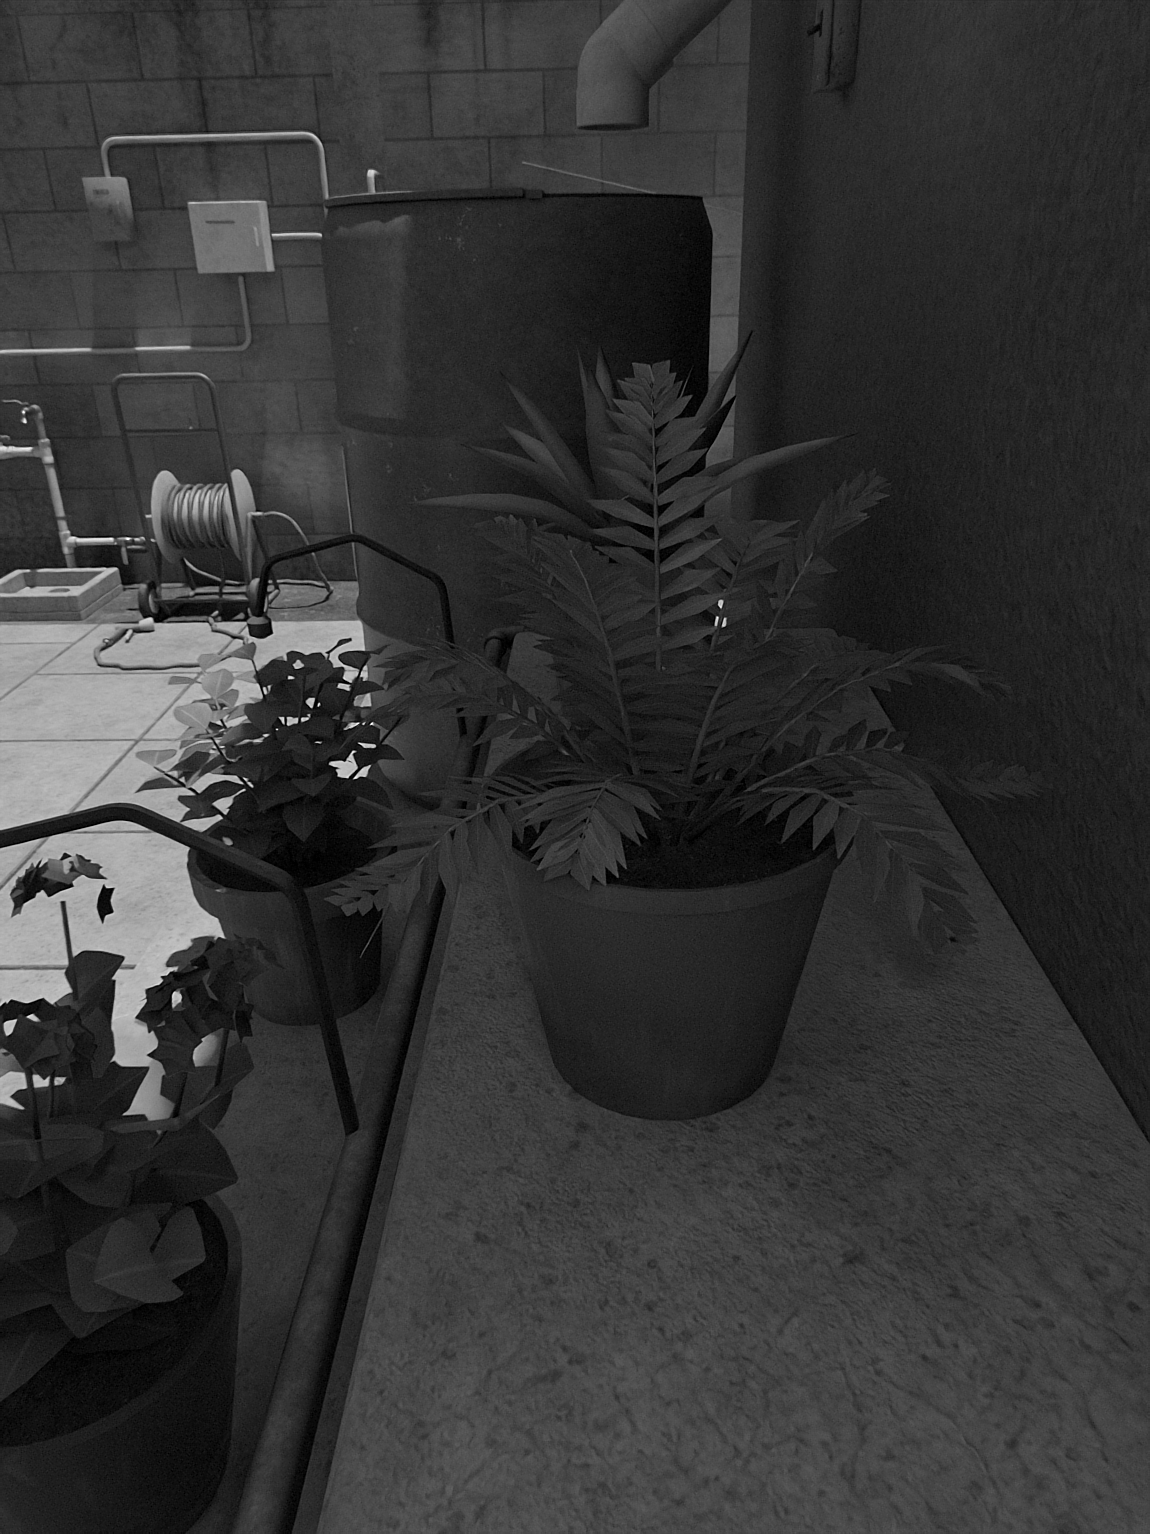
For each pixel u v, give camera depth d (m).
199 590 4.462
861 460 1.083
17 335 4.152
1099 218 0.562
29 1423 0.565
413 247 1.362
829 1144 0.517
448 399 1.428
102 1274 0.493
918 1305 0.438
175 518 3.975
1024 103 0.660
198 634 3.928
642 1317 0.435
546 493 1.470
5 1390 0.562
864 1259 0.458
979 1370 0.412
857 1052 0.575
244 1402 0.720
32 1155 0.560
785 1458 0.383
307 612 4.157
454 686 0.533
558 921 0.481
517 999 0.621
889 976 0.634
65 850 2.509
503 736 0.958
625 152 3.846
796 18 1.415
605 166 3.866
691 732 0.458
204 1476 0.638
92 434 4.307
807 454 1.367
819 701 0.471
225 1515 0.656
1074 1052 0.572
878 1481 0.376
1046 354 0.630
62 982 2.051
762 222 1.727
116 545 4.499
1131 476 0.531
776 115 1.581
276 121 3.827
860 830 0.406
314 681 0.946
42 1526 0.574
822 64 1.099
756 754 0.494
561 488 0.867
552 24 3.686
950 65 0.798
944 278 0.816
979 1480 0.375
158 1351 0.602
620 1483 0.377
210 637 3.894
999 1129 0.523
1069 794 0.605
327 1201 0.515
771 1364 0.416
